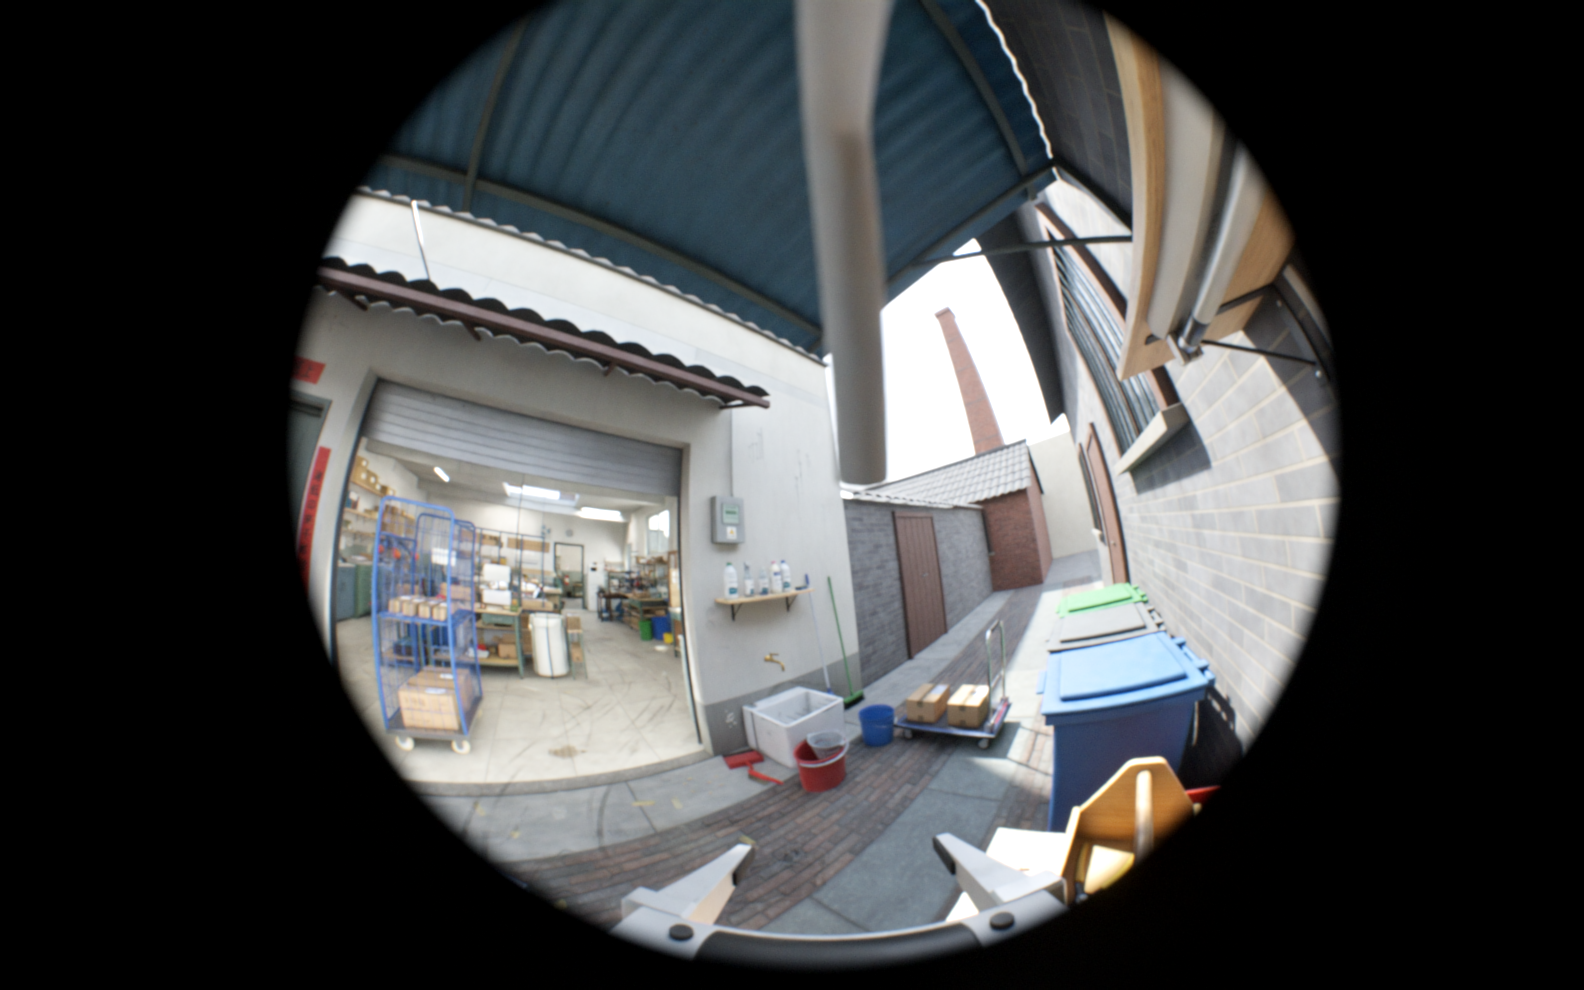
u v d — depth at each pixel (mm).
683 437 2230
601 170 445
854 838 722
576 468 1754
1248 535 254
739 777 1252
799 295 964
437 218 866
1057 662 783
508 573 2519
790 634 2324
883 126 512
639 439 2095
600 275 1984
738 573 2202
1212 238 85
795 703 1947
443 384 1008
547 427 1632
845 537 3189
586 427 1809
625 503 7347
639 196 550
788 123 478
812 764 1175
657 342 2270
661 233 651
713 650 1836
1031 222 1216
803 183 629
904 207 739
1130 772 158
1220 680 256
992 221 782
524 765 789
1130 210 368
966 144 546
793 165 583
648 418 2059
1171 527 747
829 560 2921
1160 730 288
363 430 626
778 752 1460
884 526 3770
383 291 445
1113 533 2111
